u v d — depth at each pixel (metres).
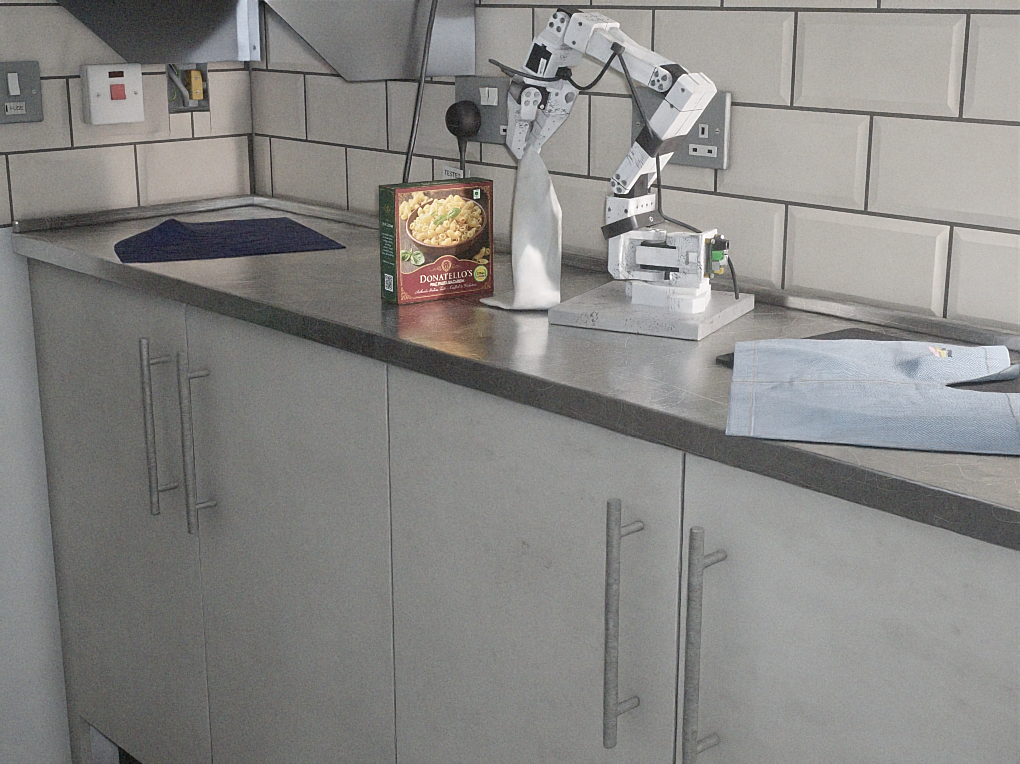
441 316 1.564
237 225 2.153
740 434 1.144
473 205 1.646
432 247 1.627
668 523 1.258
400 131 2.070
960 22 1.409
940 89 1.436
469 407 1.431
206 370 1.791
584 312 1.505
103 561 2.116
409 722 1.606
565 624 1.382
